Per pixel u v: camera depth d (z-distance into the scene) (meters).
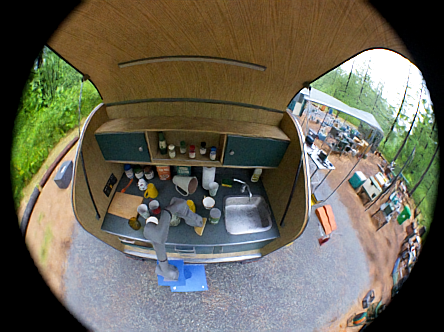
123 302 0.608
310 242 1.619
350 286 0.815
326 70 0.430
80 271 0.572
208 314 0.807
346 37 0.182
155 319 0.594
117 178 0.960
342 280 0.972
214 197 1.072
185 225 0.849
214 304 0.922
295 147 0.800
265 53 0.442
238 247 0.941
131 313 0.533
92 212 0.568
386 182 2.188
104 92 0.571
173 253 1.007
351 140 3.845
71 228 0.942
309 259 1.394
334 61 0.345
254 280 1.200
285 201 0.877
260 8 0.209
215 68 0.584
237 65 0.547
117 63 0.400
